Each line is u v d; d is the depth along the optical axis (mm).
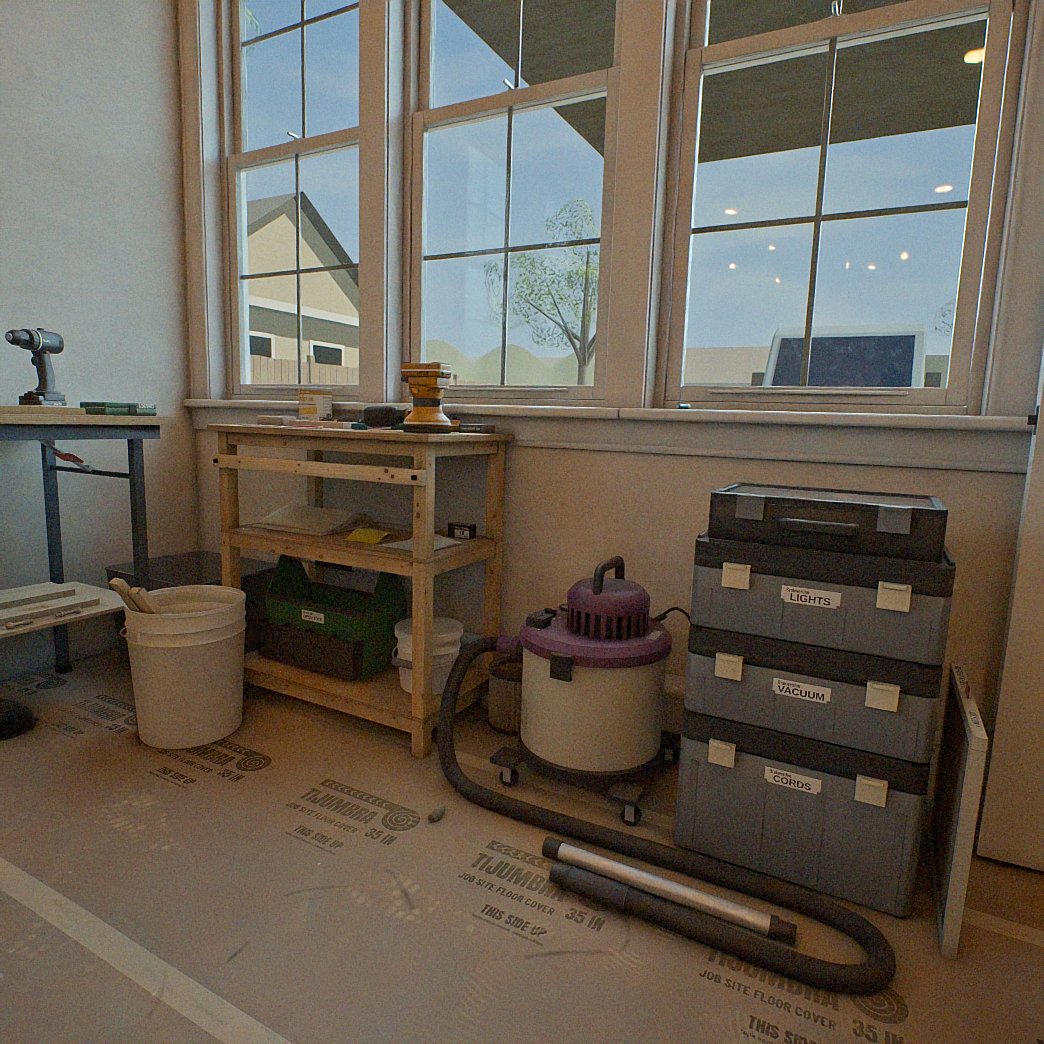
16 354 2107
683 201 1778
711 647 1321
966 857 1101
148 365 2490
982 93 1453
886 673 1177
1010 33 1427
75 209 2216
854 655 1200
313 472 1790
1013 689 1334
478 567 2116
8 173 2039
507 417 1983
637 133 1719
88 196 2248
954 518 1497
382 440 1696
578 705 1503
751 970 1095
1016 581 1311
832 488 1609
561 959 1107
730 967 1100
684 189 1773
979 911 1244
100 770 1635
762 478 1682
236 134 2564
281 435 1863
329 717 1965
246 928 1150
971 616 1502
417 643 1710
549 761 1554
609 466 1872
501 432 2009
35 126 2090
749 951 1099
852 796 1226
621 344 1801
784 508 1247
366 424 1790
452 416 1977
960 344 1524
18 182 2065
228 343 2651
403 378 1722
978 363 1505
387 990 1035
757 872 1339
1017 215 1374
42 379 2009
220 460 1961
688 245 1784
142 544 1942
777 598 1249
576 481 1924
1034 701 1320
